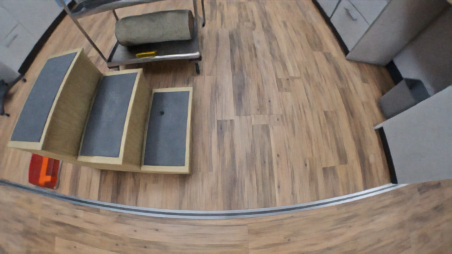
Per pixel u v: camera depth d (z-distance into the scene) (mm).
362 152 826
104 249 606
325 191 746
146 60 884
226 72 1028
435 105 465
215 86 984
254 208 723
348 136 867
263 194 749
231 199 740
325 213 701
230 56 1085
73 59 451
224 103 939
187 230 677
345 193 736
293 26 1261
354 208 700
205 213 709
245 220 700
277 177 781
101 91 584
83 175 752
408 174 598
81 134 508
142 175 773
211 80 1001
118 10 1398
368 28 823
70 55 458
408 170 601
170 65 1051
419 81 746
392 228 632
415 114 573
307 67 1068
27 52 1046
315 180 771
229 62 1062
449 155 399
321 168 795
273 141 855
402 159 646
